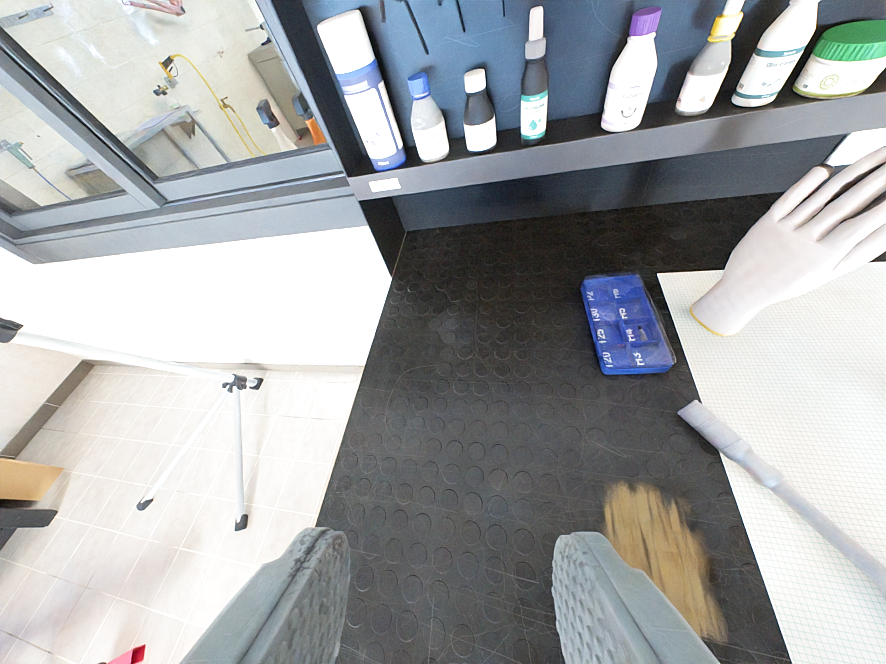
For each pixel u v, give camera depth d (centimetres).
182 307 124.2
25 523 142.1
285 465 139.6
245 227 78.7
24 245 98.6
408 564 33.8
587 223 58.2
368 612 32.1
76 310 140.6
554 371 42.8
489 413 41.4
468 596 31.1
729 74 36.9
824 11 31.8
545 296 50.6
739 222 50.3
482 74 35.8
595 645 6.1
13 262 110.9
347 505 38.8
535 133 39.1
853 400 33.1
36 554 142.1
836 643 24.2
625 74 33.2
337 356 147.2
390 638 30.6
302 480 133.7
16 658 118.4
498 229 63.1
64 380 201.3
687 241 50.5
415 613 31.2
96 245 93.6
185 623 112.5
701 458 33.2
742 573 27.6
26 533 149.8
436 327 52.0
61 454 174.6
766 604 26.3
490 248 60.4
